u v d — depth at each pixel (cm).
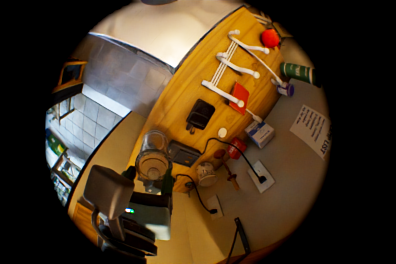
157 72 90.4
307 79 13.4
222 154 43.0
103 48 56.2
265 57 22.9
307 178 13.3
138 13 12.1
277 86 29.0
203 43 20.8
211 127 36.4
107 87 85.2
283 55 31.2
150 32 18.2
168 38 20.6
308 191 10.9
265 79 28.0
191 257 26.1
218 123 35.9
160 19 15.8
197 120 31.0
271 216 17.9
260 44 19.9
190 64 24.2
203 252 25.6
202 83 24.9
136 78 89.2
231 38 19.0
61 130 86.2
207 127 36.1
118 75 81.8
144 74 88.8
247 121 37.3
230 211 32.3
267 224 17.1
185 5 12.9
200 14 15.8
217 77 26.2
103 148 50.0
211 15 16.1
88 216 16.5
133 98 100.4
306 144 17.6
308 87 17.7
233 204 33.3
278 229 12.4
